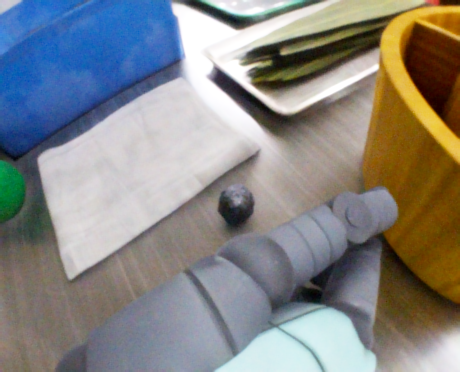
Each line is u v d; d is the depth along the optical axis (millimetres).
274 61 297
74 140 313
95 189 262
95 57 302
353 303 64
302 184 230
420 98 113
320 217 75
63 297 204
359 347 51
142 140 289
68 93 313
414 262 156
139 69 352
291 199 224
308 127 265
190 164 250
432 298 157
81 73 306
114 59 320
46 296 206
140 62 345
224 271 58
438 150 99
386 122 142
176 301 51
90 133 314
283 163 245
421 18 163
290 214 216
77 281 211
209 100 314
